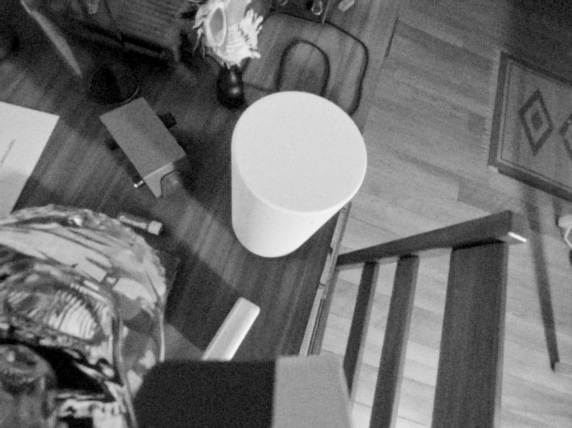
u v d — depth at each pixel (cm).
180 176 35.7
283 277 37.9
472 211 136.5
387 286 119.2
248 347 34.9
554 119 162.3
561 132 160.7
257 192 20.2
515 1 185.8
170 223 37.2
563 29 186.8
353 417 103.7
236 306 29.3
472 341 32.4
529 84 166.4
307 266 38.8
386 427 39.2
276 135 21.7
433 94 152.0
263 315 36.2
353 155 22.4
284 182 20.8
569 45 183.5
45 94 38.8
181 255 36.4
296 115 22.5
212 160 40.5
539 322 127.1
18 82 38.6
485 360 30.3
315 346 67.2
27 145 36.4
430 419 108.1
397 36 158.6
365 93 48.5
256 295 36.7
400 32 159.8
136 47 40.4
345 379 51.4
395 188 132.3
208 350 27.8
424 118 146.4
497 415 28.1
